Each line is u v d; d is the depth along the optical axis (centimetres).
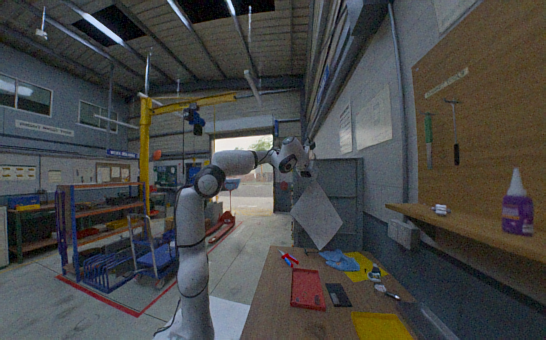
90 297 139.7
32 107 448.8
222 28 366.4
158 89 652.1
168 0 282.8
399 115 61.4
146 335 109.1
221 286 173.1
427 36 43.0
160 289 163.3
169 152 667.4
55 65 450.3
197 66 535.7
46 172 243.6
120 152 394.0
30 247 196.5
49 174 247.9
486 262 28.9
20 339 93.1
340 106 142.0
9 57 347.4
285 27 346.1
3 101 389.2
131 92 684.7
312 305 50.2
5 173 195.4
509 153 24.1
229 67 527.3
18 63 361.6
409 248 51.6
